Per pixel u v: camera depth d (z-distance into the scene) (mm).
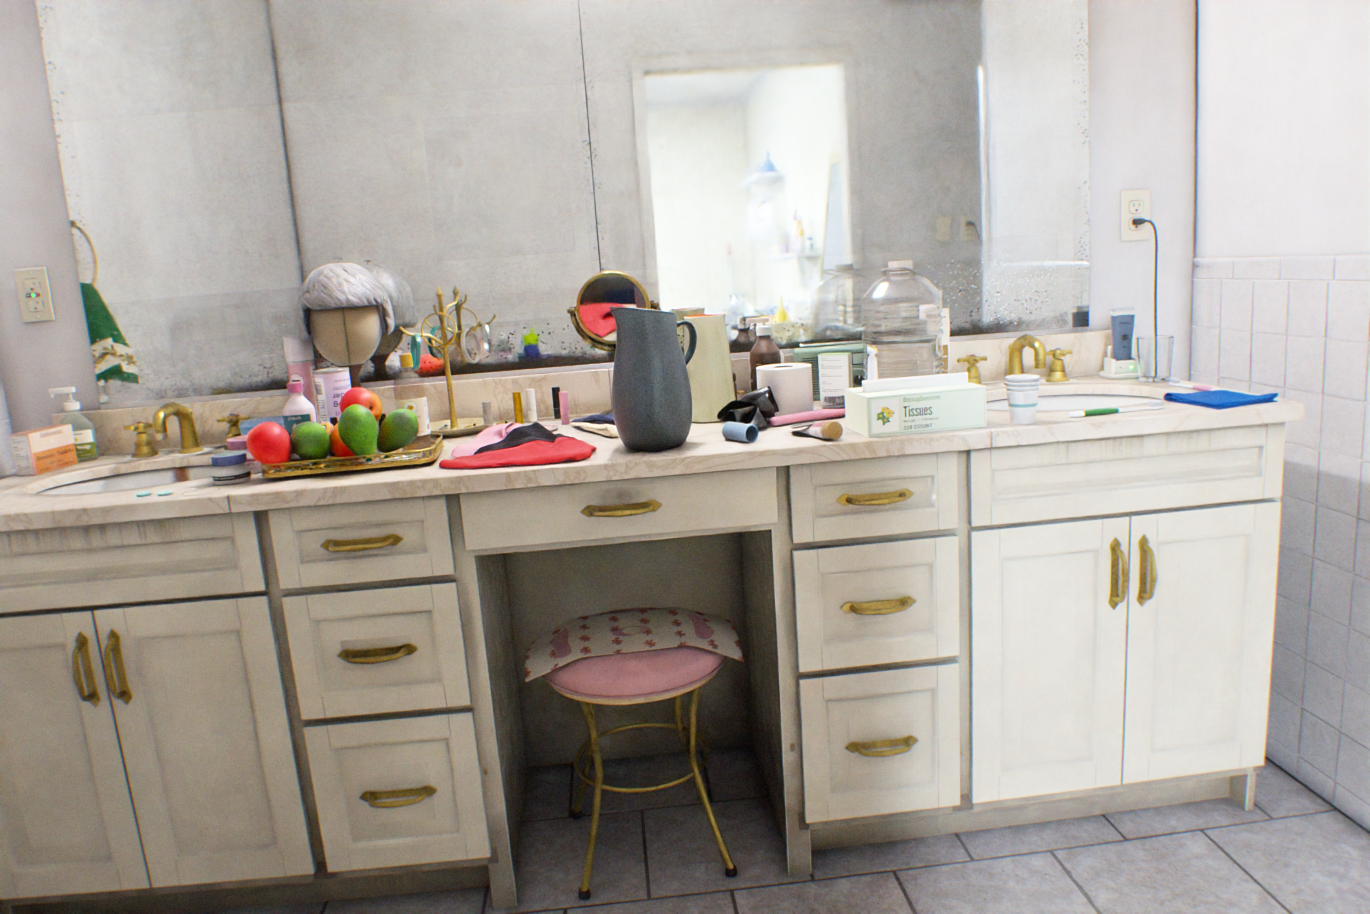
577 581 2216
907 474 1657
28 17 1914
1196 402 1720
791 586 1698
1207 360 2182
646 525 1637
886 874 1790
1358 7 1648
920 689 1736
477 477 1574
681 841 1948
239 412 2079
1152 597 1703
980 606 1714
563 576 2211
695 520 1642
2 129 1950
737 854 1890
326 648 1640
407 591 1625
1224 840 1799
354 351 1901
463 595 1654
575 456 1603
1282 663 2002
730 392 1925
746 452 1603
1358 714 1789
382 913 1777
